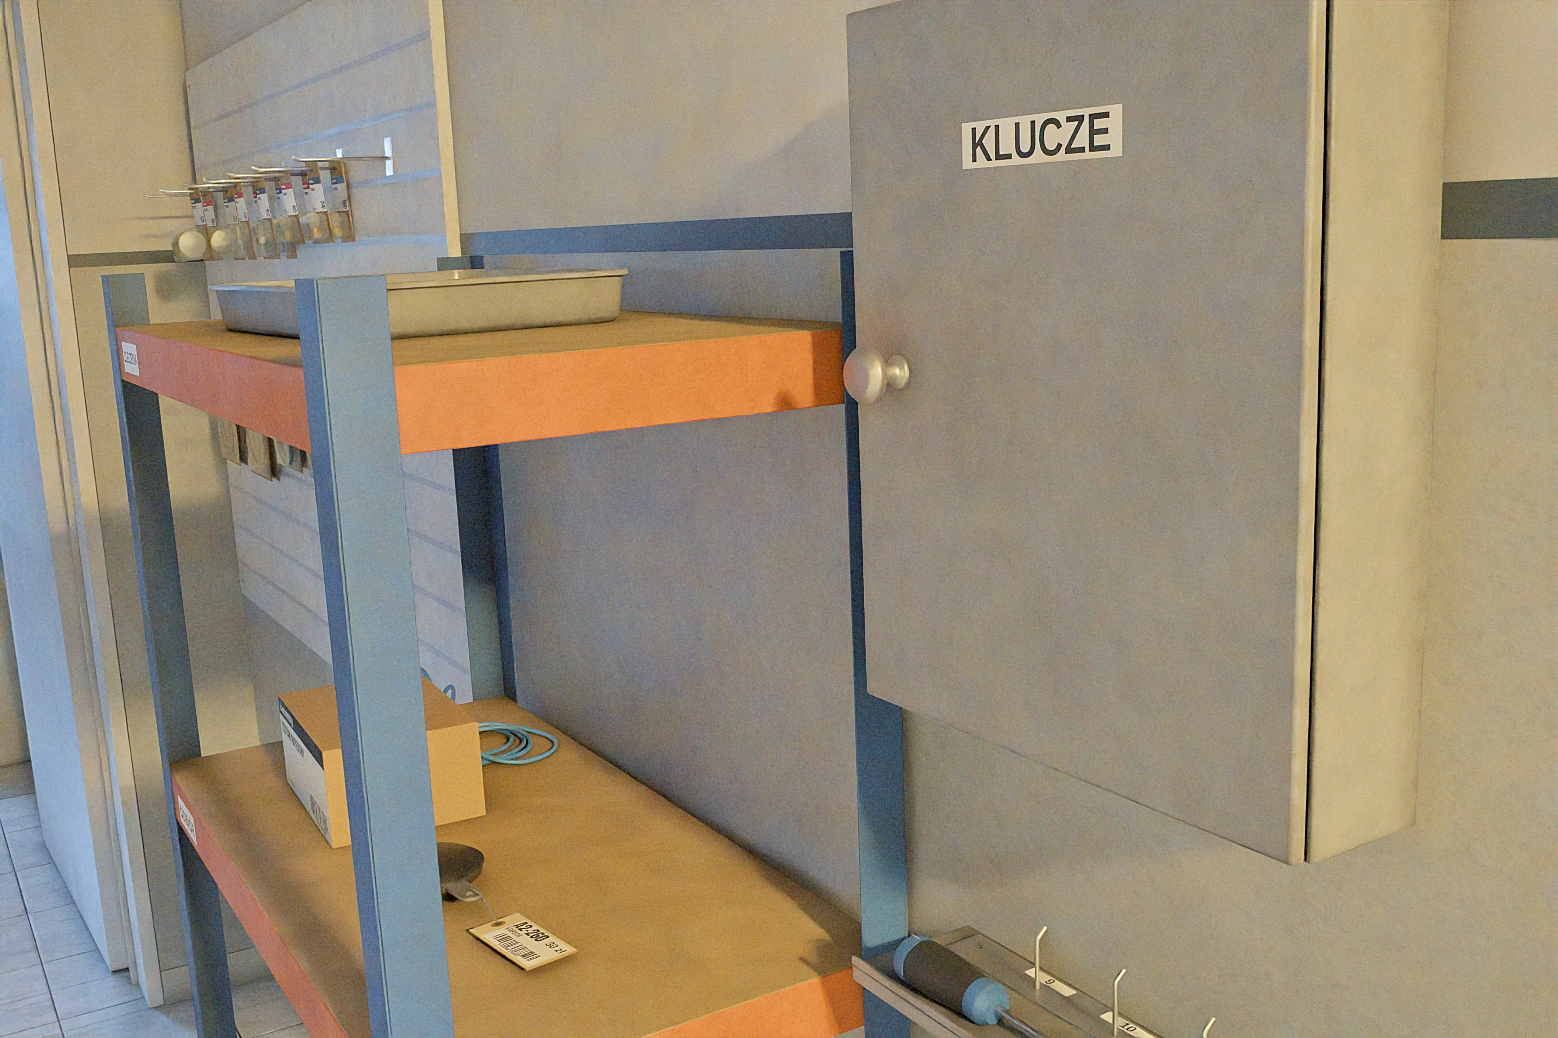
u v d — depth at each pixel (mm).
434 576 1919
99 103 2787
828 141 1072
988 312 812
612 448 1449
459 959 1104
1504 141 641
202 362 1099
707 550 1312
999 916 1023
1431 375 683
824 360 984
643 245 1336
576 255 1460
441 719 1372
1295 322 640
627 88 1323
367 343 823
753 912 1161
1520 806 677
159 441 1507
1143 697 750
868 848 1058
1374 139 640
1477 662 686
